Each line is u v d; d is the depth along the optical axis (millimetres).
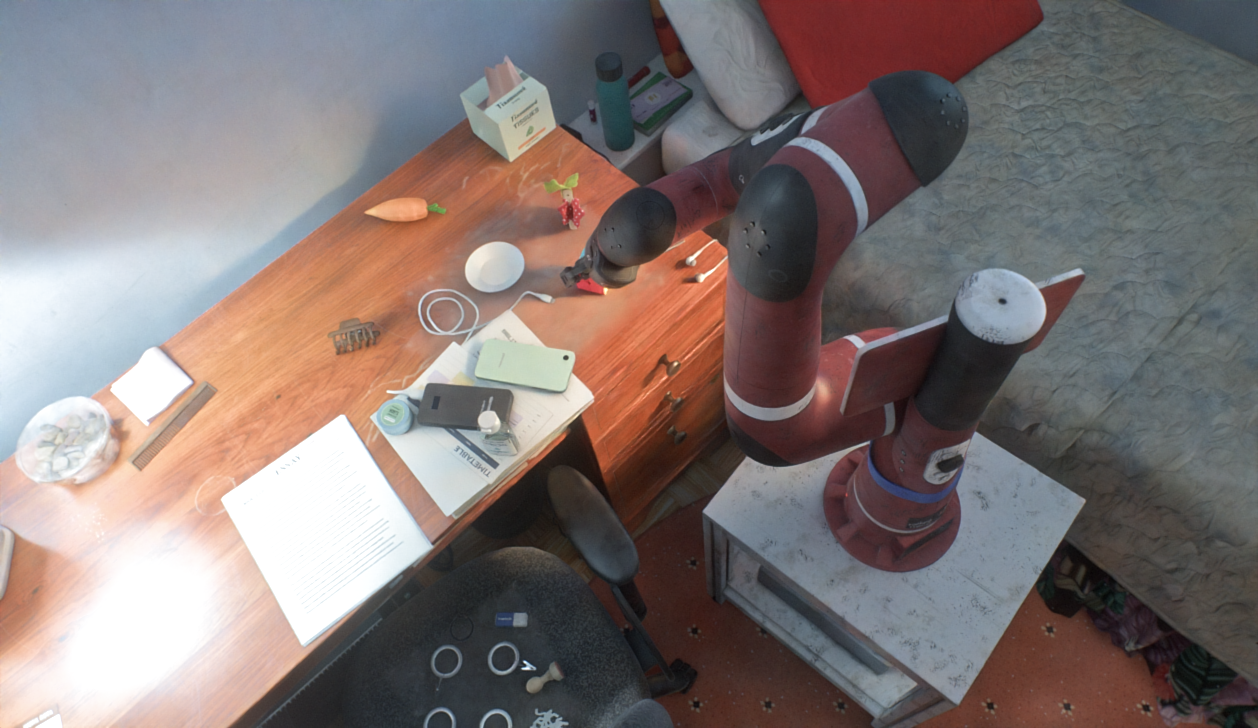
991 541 1286
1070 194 1699
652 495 1898
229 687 1160
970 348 819
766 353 842
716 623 1846
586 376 1342
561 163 1566
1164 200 1664
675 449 1824
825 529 1321
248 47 1344
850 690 1622
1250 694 1572
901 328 1077
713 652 1817
